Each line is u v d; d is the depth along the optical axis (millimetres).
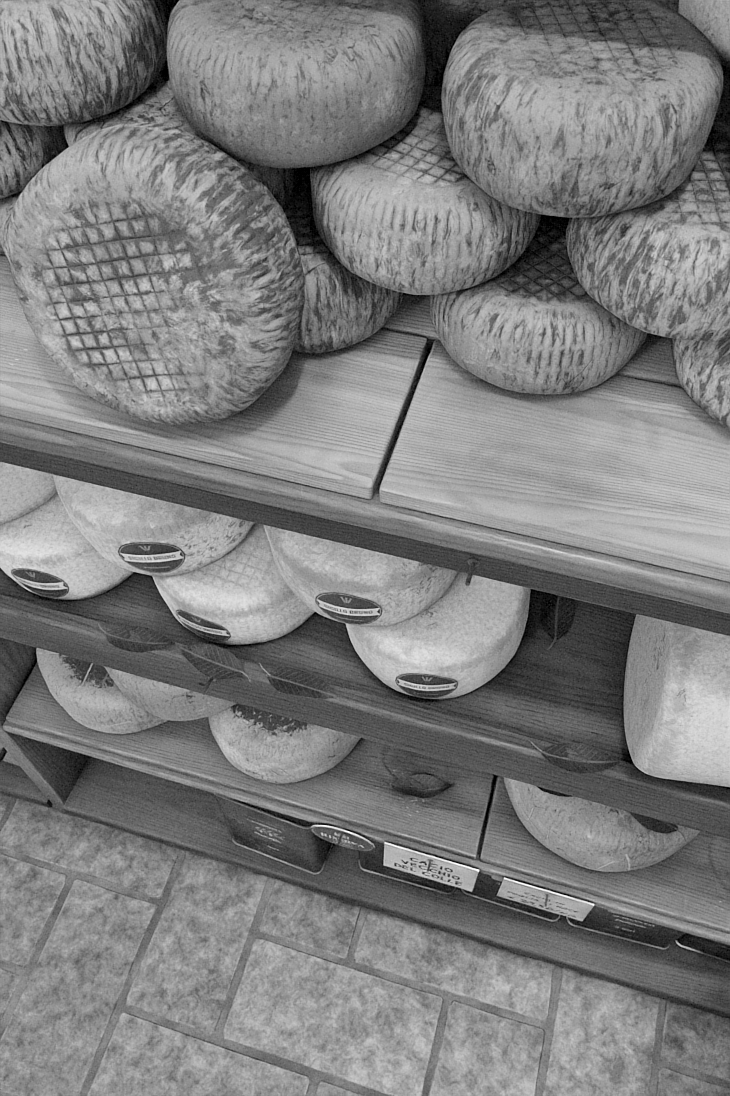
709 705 669
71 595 888
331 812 1113
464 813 1110
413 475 564
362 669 862
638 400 599
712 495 553
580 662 856
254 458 574
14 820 1496
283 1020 1321
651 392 603
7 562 845
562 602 883
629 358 590
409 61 491
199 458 589
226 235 474
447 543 570
